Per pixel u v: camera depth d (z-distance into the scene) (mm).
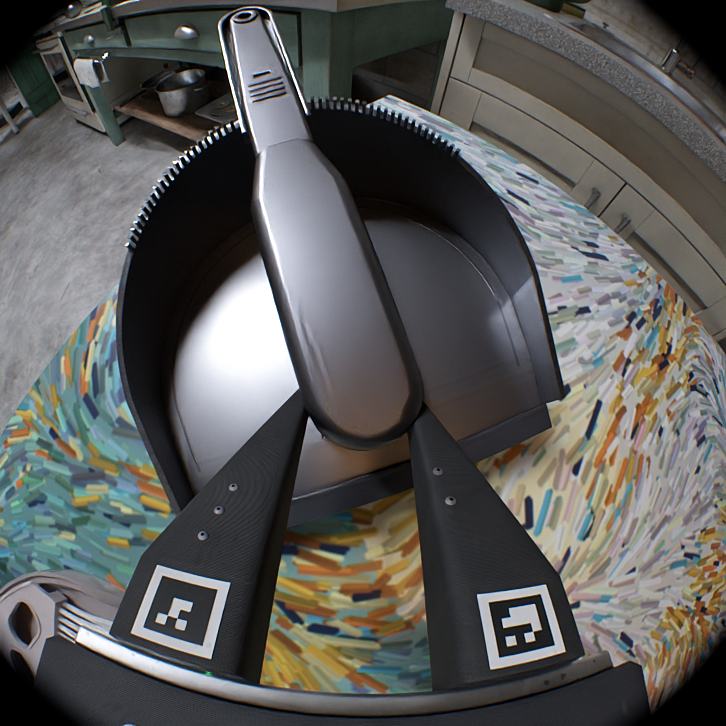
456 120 550
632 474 234
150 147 1371
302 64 469
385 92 1095
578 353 271
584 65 286
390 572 205
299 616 190
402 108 384
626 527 218
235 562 64
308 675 173
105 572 184
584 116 383
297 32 402
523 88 415
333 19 360
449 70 462
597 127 382
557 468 235
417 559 209
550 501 226
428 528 86
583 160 445
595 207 498
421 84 978
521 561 67
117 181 1278
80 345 244
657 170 355
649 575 200
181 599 53
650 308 300
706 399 266
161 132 1421
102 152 1375
